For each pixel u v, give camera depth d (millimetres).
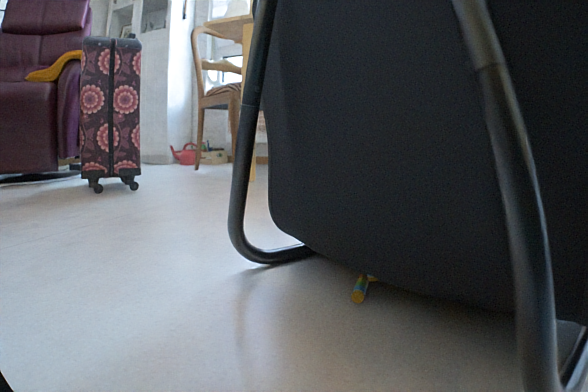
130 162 1123
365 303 375
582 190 166
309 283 431
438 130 240
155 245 563
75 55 1270
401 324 326
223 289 405
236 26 1465
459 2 163
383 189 300
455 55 212
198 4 2607
